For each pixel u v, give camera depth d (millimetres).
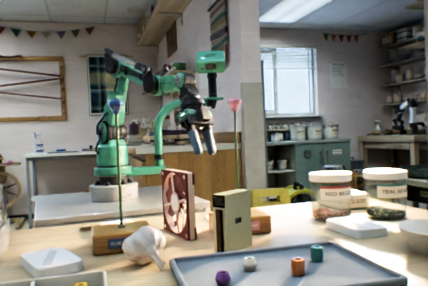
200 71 1335
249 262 549
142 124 3500
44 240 790
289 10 4968
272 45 5750
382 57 6269
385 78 6287
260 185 2526
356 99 6157
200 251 672
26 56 4931
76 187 5119
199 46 3389
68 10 4597
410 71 5715
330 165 4260
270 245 690
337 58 6065
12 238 817
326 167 4162
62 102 5043
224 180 2533
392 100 6112
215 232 658
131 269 596
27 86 4959
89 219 1042
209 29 3099
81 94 5123
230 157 2542
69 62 5082
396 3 4853
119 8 4602
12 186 4926
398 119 5539
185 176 738
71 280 504
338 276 519
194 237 745
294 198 3706
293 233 764
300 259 533
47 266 576
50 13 4680
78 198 1324
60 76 5005
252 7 2503
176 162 2453
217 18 2849
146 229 607
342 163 5420
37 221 998
